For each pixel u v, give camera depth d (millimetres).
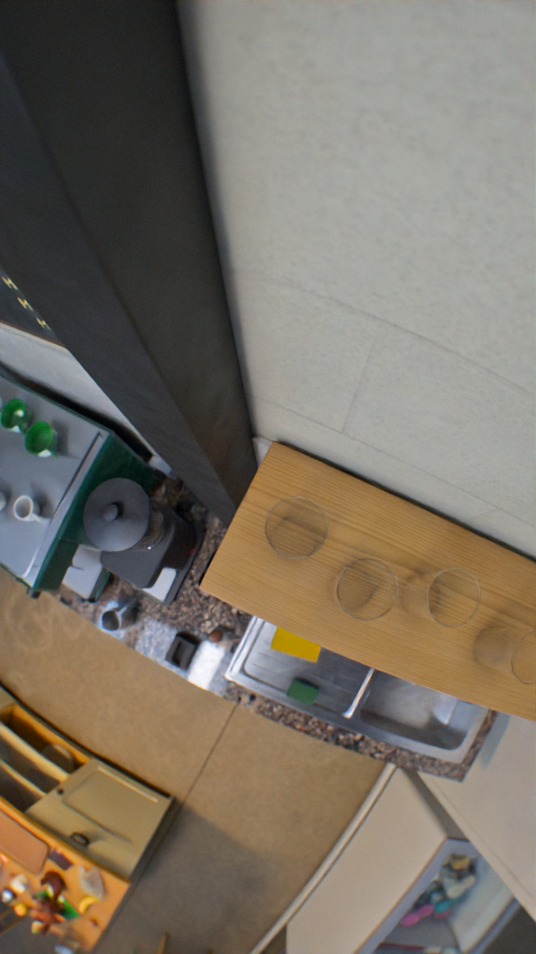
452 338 249
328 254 231
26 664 2027
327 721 1182
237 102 143
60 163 108
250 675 1233
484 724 1158
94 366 331
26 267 195
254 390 486
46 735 1812
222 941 1466
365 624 524
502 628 516
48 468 929
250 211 220
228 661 1243
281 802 1826
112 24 77
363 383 360
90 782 1555
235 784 1860
